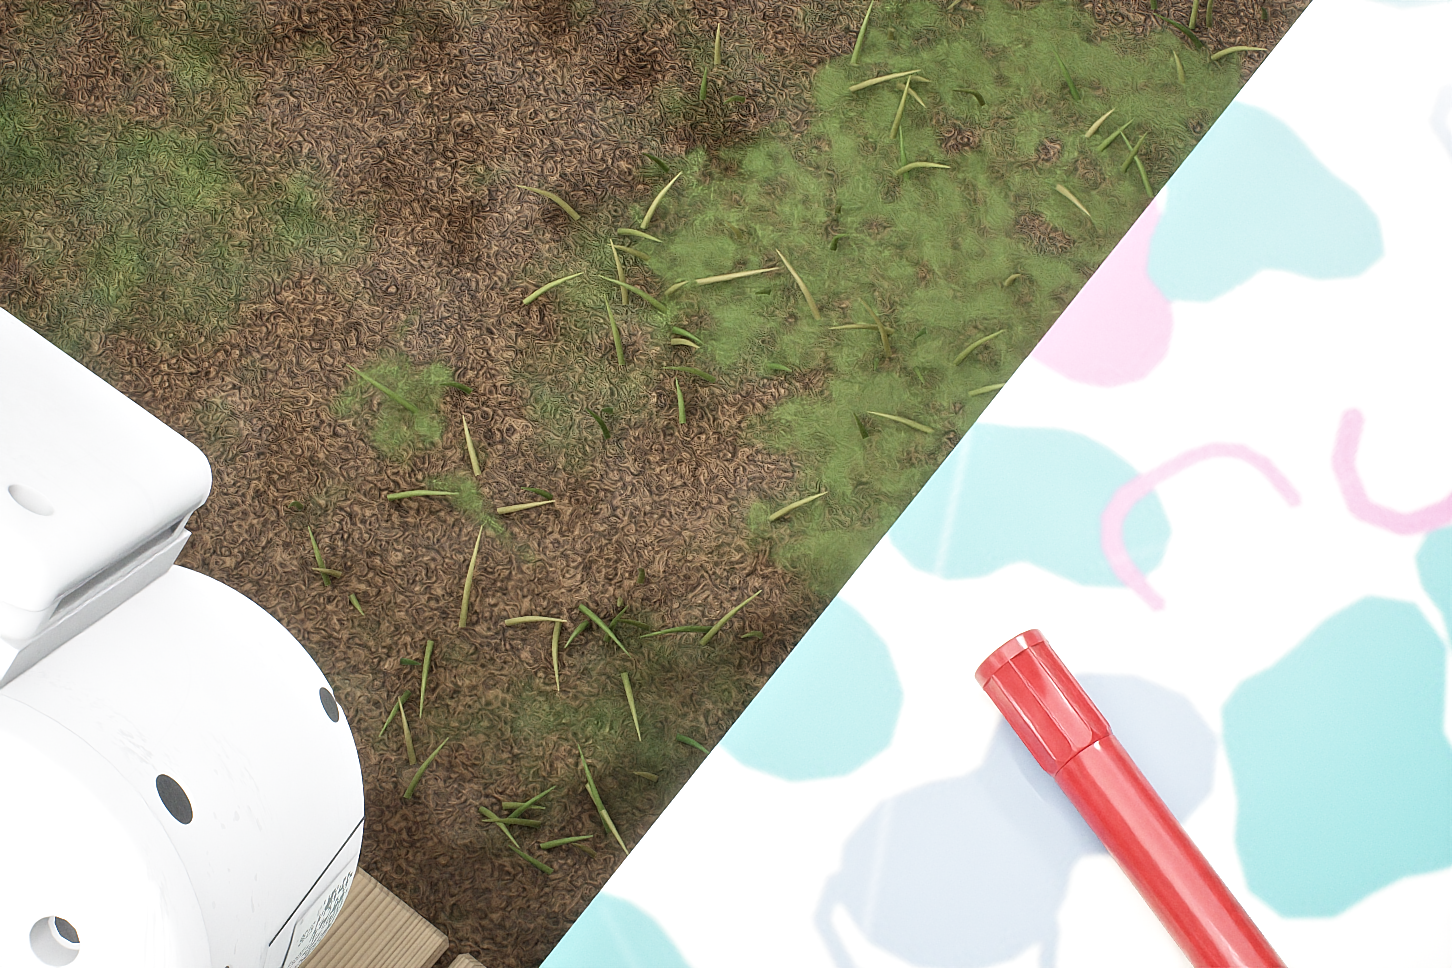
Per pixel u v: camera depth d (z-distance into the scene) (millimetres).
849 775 804
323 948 1614
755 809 801
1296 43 876
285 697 544
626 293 1737
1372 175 862
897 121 1767
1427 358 844
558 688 1647
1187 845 783
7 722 476
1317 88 872
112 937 472
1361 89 871
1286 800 802
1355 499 830
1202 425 837
